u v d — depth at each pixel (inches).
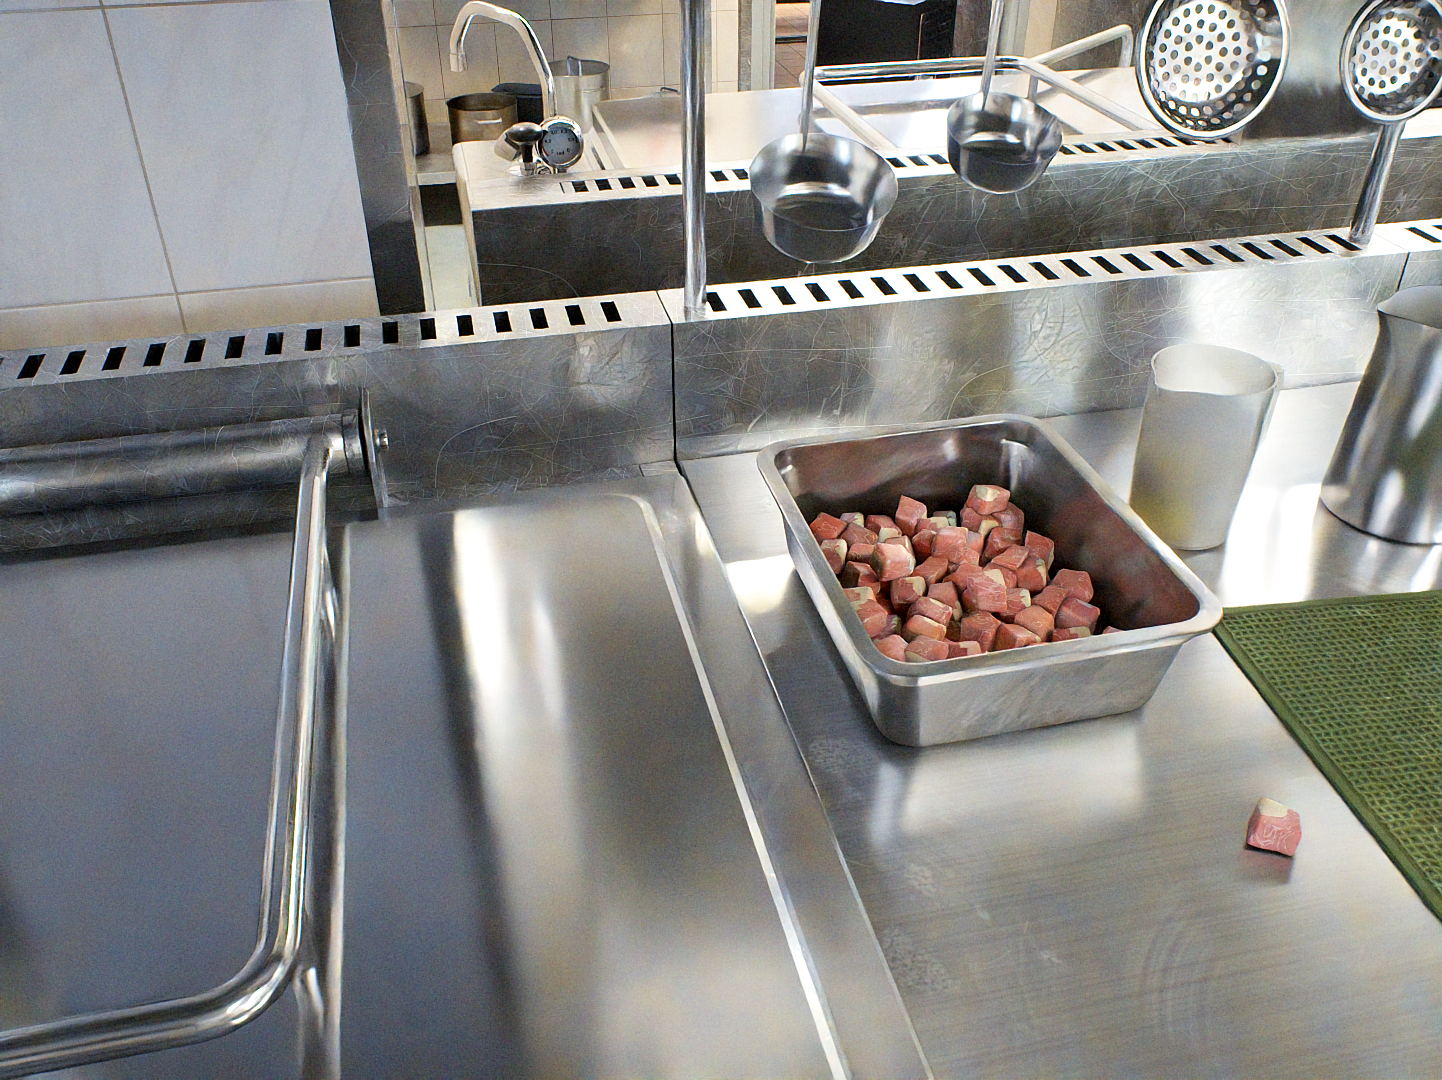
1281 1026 27.98
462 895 28.68
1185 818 33.20
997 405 51.08
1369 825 32.84
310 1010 26.17
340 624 37.15
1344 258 50.92
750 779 32.66
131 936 27.77
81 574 39.37
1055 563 41.72
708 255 59.86
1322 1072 27.04
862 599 38.68
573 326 45.73
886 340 48.29
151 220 48.23
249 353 43.97
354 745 32.83
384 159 48.83
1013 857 32.11
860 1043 26.23
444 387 45.31
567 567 39.54
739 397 48.22
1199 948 29.74
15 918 28.20
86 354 43.97
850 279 49.31
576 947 27.46
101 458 41.75
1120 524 38.24
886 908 30.78
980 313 48.56
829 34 209.83
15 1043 22.63
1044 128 43.14
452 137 176.59
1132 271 49.84
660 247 59.11
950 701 33.76
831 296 47.91
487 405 46.07
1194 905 30.81
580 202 57.12
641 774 31.88
